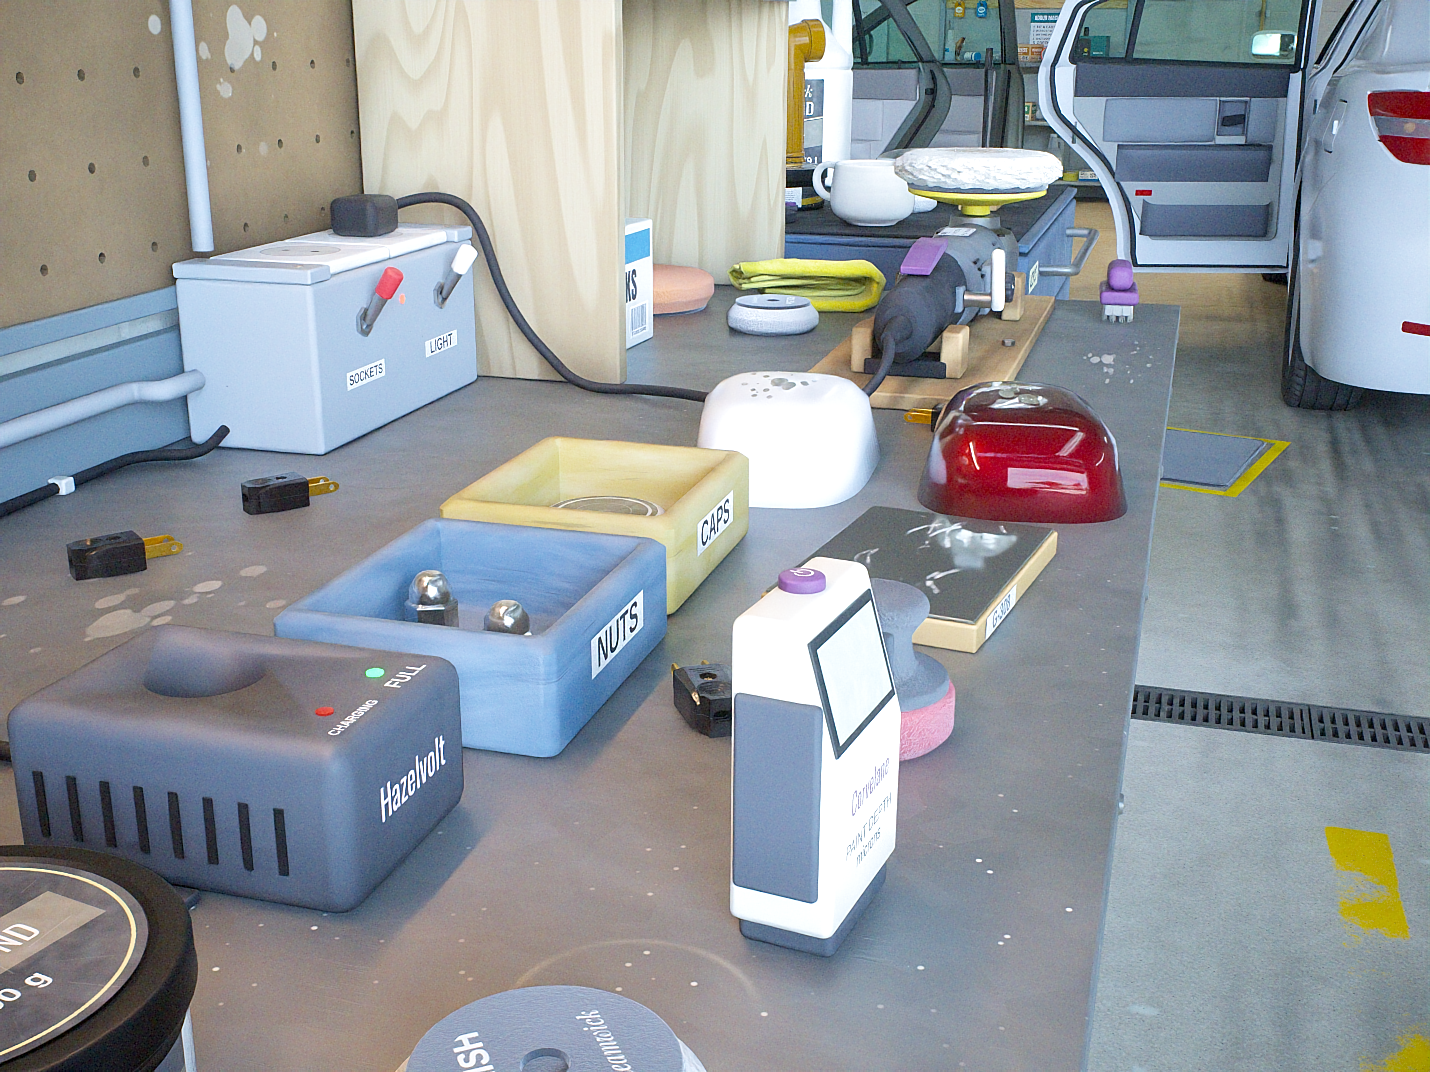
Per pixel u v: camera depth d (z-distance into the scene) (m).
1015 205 1.899
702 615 0.730
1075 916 0.486
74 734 0.488
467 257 1.102
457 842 0.528
